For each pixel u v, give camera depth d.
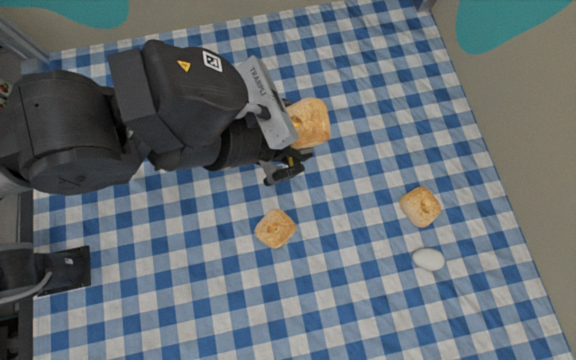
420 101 0.643
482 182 0.596
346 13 0.702
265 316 0.534
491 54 0.556
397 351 0.519
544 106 0.474
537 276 0.550
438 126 0.628
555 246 0.507
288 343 0.523
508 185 0.581
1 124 0.176
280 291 0.545
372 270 0.554
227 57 0.672
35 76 0.185
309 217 0.579
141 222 0.578
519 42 0.494
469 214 0.580
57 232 0.573
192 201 0.588
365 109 0.638
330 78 0.657
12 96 0.180
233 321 0.532
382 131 0.625
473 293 0.543
